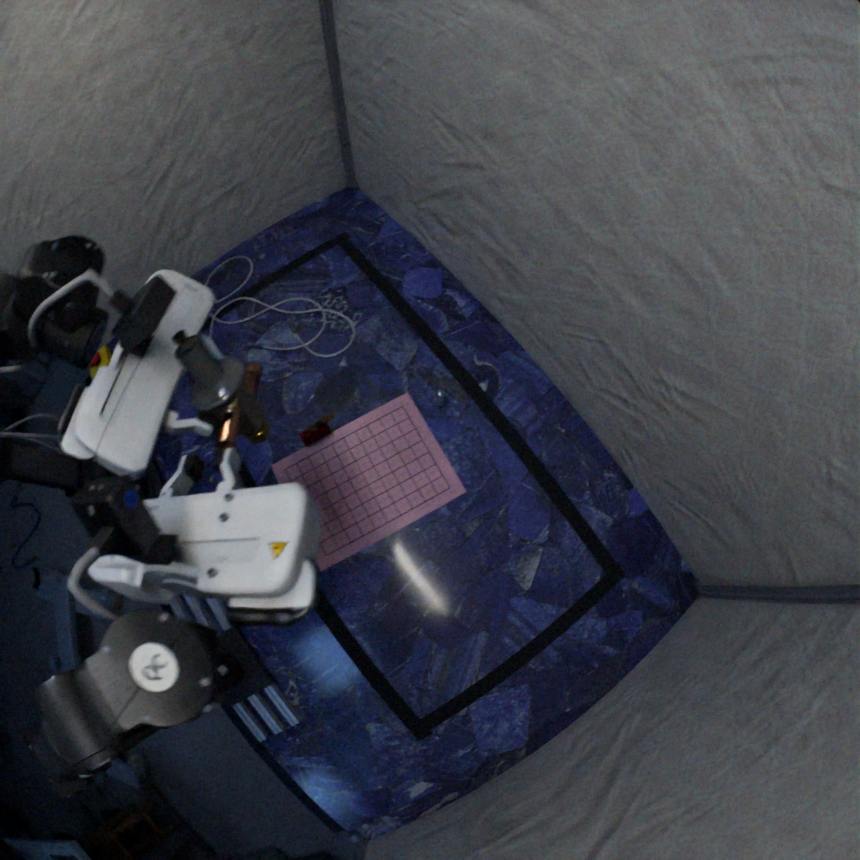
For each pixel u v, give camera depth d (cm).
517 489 68.7
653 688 48.6
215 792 103.9
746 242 24.7
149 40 27.0
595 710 54.7
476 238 65.7
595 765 40.5
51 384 160.3
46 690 10.5
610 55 21.4
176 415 28.3
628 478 69.4
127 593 21.5
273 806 104.4
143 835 85.1
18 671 107.1
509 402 73.5
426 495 68.1
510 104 36.8
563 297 56.4
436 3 28.6
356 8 37.3
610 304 48.3
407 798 51.0
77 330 21.5
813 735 15.6
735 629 44.1
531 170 43.3
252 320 78.7
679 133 22.9
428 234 79.3
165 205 61.6
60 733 9.6
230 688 50.4
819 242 17.1
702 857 13.0
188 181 60.8
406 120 55.4
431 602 62.9
